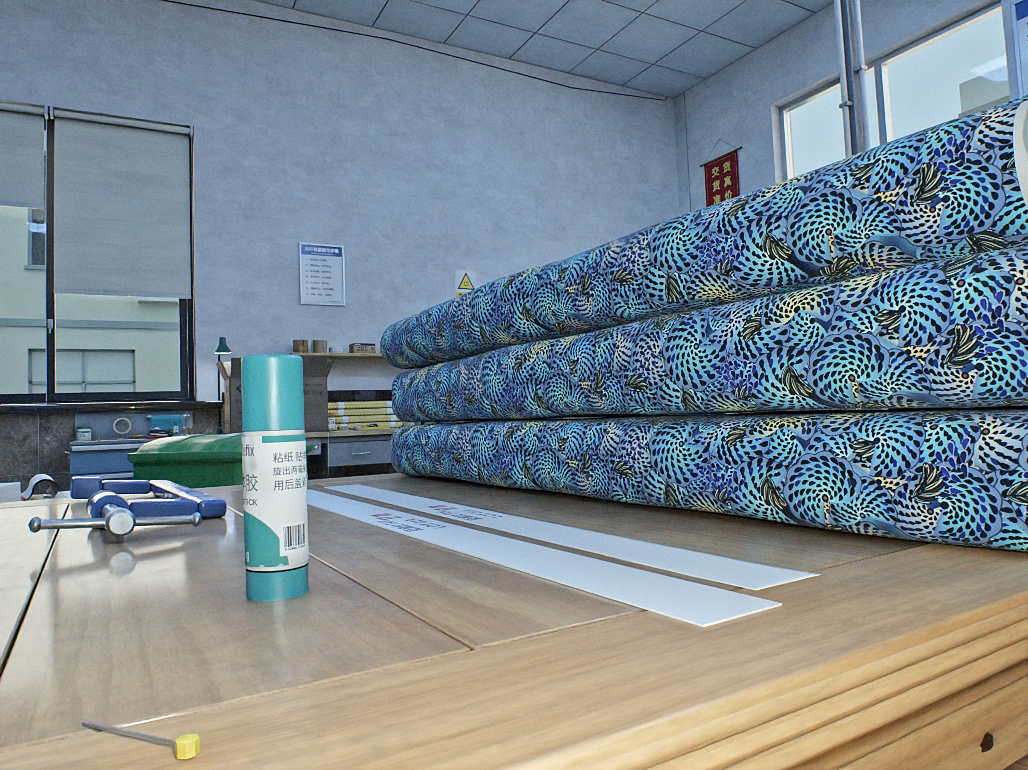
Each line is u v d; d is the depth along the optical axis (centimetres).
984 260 30.6
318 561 36.9
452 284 560.0
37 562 39.0
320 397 447.7
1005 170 30.4
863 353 35.4
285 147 502.8
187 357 474.5
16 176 425.8
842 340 36.4
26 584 33.4
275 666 21.0
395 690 18.7
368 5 510.4
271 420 29.3
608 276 53.6
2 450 410.7
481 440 71.0
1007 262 29.7
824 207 38.0
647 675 19.1
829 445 37.8
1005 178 30.5
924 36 475.3
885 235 35.5
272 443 29.2
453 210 564.1
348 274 519.9
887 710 20.4
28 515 61.9
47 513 63.0
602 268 54.3
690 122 664.6
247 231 487.1
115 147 453.5
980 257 31.0
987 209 31.4
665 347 48.0
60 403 436.9
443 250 557.9
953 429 32.5
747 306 42.5
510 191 590.5
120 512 45.0
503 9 523.1
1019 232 31.4
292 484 29.5
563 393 58.9
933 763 26.9
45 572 36.2
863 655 20.3
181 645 23.3
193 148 477.7
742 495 42.8
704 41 578.8
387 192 538.1
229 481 248.8
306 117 511.2
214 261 475.7
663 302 49.9
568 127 622.8
